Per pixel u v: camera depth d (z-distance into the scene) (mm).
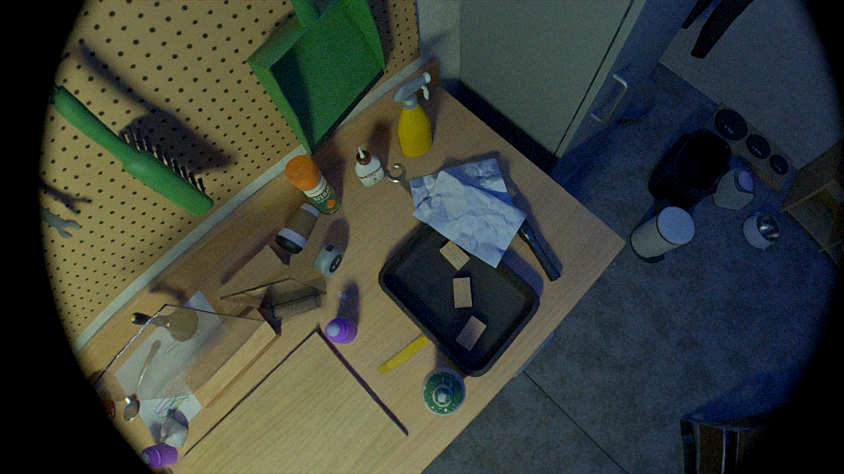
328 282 775
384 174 869
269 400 667
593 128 1063
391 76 824
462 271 779
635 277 1639
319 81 593
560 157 967
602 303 1595
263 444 632
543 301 750
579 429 1386
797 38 1427
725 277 1620
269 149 698
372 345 721
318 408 662
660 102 2048
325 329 663
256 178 725
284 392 673
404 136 804
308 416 655
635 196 1806
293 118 539
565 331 1551
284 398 669
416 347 711
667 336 1524
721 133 1905
